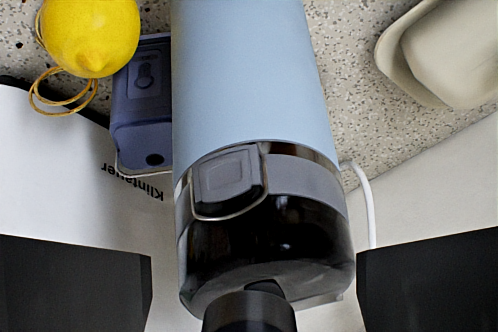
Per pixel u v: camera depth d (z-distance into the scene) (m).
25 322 0.097
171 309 0.487
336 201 0.289
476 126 0.596
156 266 0.498
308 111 0.314
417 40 0.488
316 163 0.293
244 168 0.273
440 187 0.591
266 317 0.063
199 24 0.353
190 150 0.305
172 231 0.530
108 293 0.129
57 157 0.483
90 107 0.542
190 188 0.282
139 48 0.483
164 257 0.508
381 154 0.615
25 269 0.097
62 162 0.484
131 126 0.438
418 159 0.621
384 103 0.567
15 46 0.491
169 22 0.487
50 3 0.411
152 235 0.511
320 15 0.494
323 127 0.317
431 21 0.485
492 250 0.092
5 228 0.425
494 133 0.581
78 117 0.521
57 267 0.107
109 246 0.474
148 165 0.467
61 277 0.109
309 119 0.310
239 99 0.307
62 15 0.403
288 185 0.277
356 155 0.613
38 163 0.469
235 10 0.349
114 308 0.133
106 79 0.521
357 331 0.578
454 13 0.473
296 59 0.336
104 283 0.127
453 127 0.596
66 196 0.470
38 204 0.450
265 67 0.321
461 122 0.592
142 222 0.511
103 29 0.404
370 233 0.561
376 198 0.632
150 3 0.474
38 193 0.455
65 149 0.493
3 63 0.502
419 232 0.584
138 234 0.501
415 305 0.120
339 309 0.601
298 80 0.325
